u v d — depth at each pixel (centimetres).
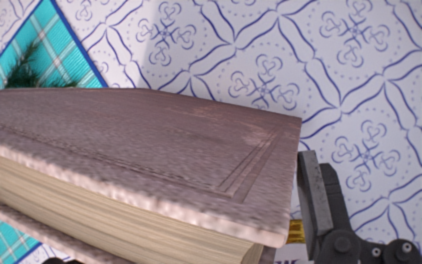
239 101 29.2
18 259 41.1
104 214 6.3
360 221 27.1
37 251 39.7
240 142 11.8
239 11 28.2
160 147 9.1
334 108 26.8
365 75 25.6
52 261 10.2
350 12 25.3
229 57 29.0
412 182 25.3
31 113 10.7
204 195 6.1
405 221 25.8
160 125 12.5
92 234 6.5
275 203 6.2
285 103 28.0
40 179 6.8
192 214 5.4
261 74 28.3
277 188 7.2
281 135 15.4
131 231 6.2
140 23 31.1
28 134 8.0
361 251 9.1
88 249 6.4
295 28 26.9
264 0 27.4
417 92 24.4
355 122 26.4
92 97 17.8
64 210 6.6
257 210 5.7
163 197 5.6
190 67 30.1
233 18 28.4
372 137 26.1
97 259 6.2
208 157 8.9
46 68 35.0
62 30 33.7
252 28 28.0
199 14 29.3
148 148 8.8
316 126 27.4
